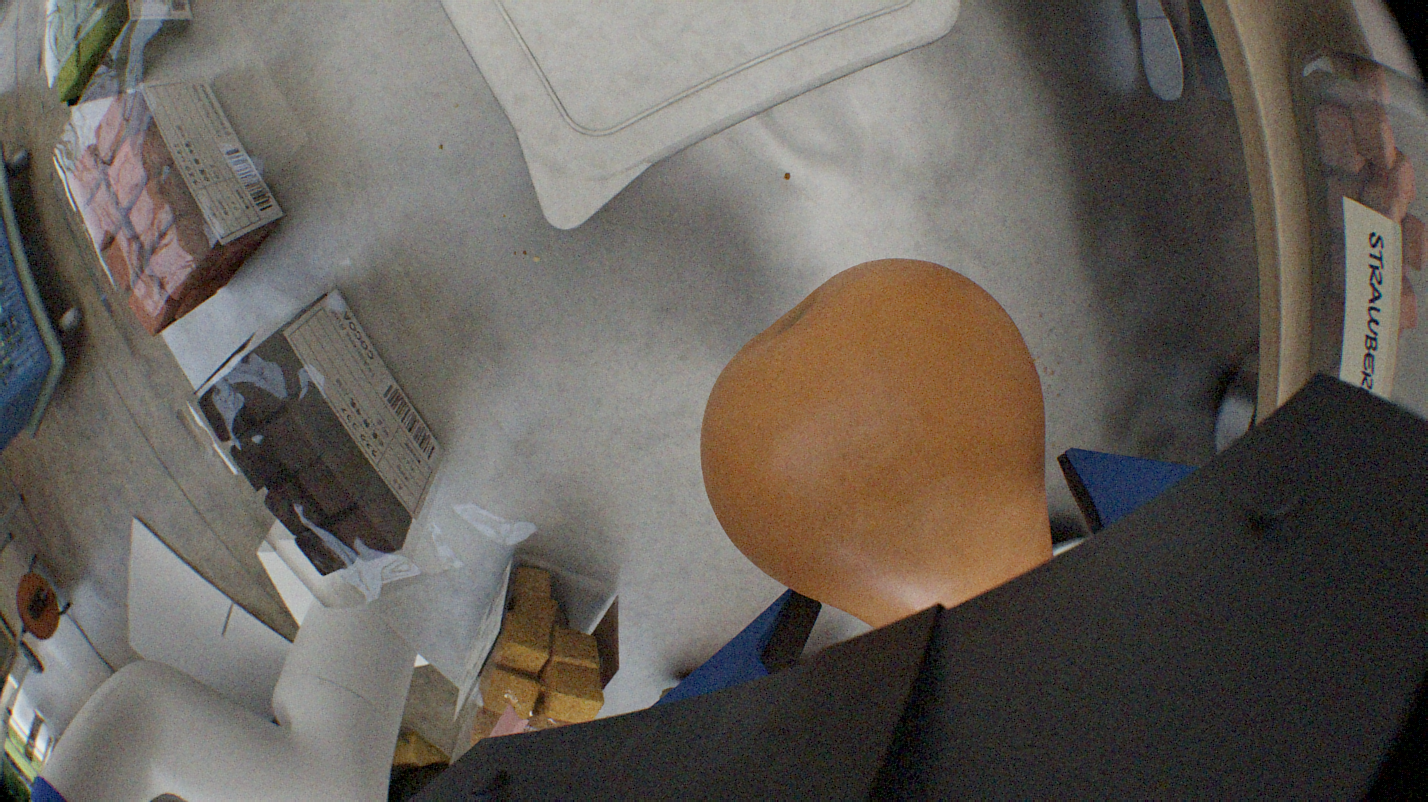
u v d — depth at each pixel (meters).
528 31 0.174
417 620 0.290
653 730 0.063
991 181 0.221
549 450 0.254
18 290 0.673
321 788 0.210
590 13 0.173
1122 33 0.192
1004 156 0.217
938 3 0.177
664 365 0.243
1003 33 0.194
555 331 0.233
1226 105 0.205
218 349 0.219
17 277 0.670
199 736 0.184
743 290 0.233
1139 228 0.233
